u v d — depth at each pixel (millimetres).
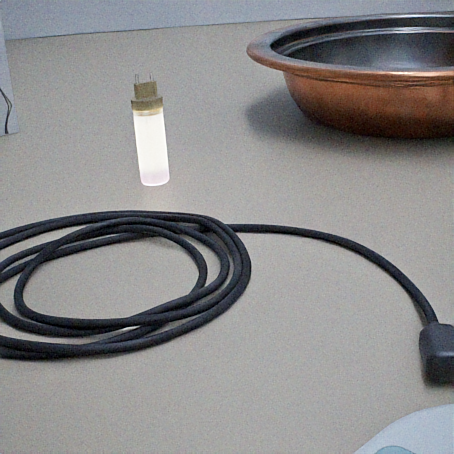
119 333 322
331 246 385
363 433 252
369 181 464
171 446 253
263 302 338
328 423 258
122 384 288
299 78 553
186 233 402
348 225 407
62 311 343
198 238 397
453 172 468
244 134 570
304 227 408
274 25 1017
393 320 316
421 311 321
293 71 514
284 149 531
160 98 465
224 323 324
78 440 259
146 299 348
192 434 258
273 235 402
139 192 474
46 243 400
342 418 260
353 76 486
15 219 449
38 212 456
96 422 268
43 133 614
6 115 614
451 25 670
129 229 407
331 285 347
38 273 380
